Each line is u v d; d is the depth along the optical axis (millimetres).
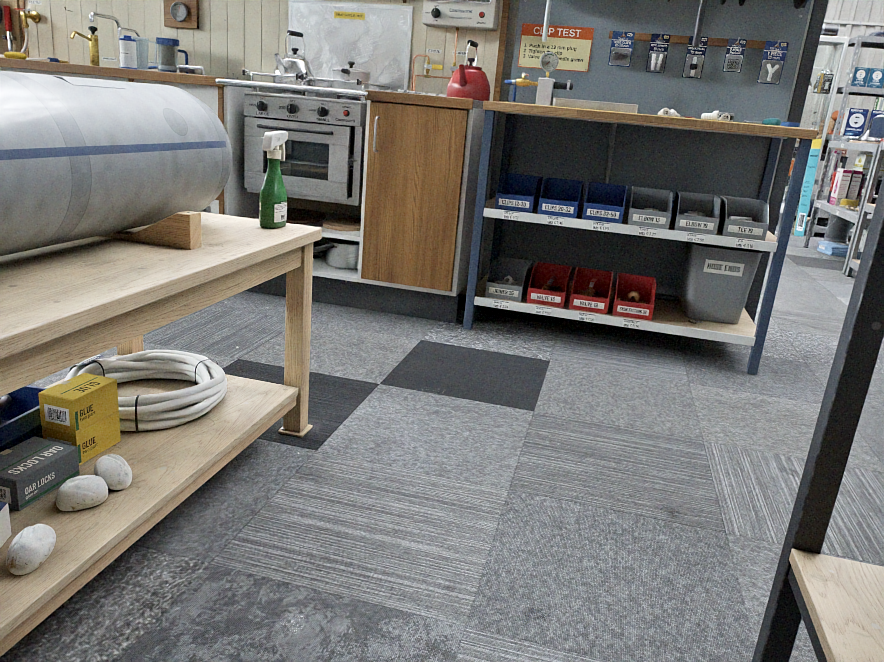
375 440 1893
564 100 2708
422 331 2845
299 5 3273
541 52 3077
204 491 1582
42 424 1364
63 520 1200
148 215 1399
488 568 1405
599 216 2710
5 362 903
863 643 840
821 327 3467
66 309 980
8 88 1070
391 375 2356
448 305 2976
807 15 2807
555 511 1630
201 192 1521
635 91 3033
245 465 1707
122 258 1286
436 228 2826
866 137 5252
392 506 1590
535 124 3170
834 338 3292
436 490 1674
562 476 1793
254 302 3029
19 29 3659
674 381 2541
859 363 932
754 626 1308
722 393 2466
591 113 2557
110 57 3576
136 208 1332
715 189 3064
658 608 1333
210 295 1356
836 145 5581
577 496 1704
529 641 1220
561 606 1315
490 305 2867
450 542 1478
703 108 2988
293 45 3331
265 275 1566
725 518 1666
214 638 1163
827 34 6348
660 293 3242
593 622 1280
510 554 1456
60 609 1195
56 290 1062
